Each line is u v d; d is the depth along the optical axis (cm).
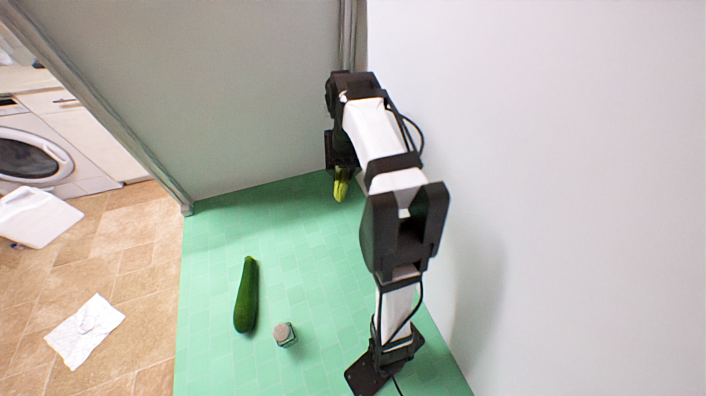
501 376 38.6
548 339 28.3
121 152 170.3
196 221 72.8
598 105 18.3
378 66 48.5
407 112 43.2
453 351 52.0
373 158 26.0
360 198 80.6
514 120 24.8
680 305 17.1
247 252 66.9
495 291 34.5
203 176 71.6
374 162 25.8
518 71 23.1
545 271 26.2
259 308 57.8
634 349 20.4
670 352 18.3
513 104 24.5
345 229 72.7
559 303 25.7
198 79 51.9
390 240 25.3
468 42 27.4
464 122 31.3
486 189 30.9
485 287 36.3
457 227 38.7
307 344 53.4
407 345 41.3
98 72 45.0
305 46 54.8
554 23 19.4
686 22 13.7
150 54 45.8
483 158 30.0
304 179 85.4
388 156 26.2
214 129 61.8
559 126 21.1
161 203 186.9
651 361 19.6
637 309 19.5
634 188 17.7
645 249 18.0
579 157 20.4
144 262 156.2
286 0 47.2
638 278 18.9
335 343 53.7
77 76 42.6
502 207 29.3
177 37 45.3
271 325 55.5
